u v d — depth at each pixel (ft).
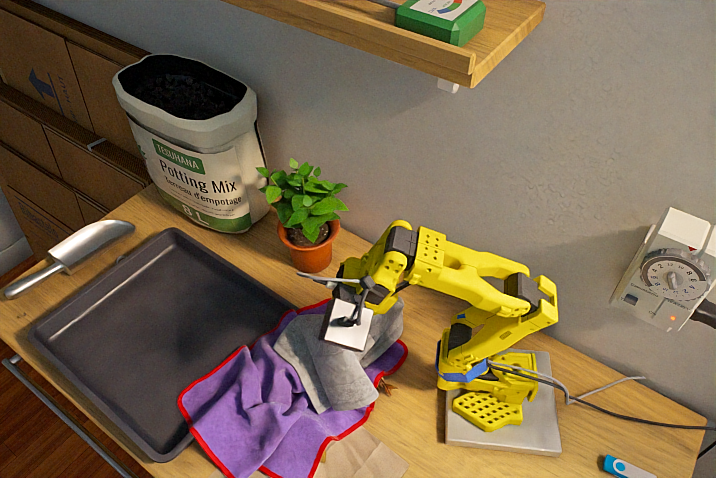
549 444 2.205
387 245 1.728
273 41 2.536
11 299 2.704
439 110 2.205
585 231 2.149
